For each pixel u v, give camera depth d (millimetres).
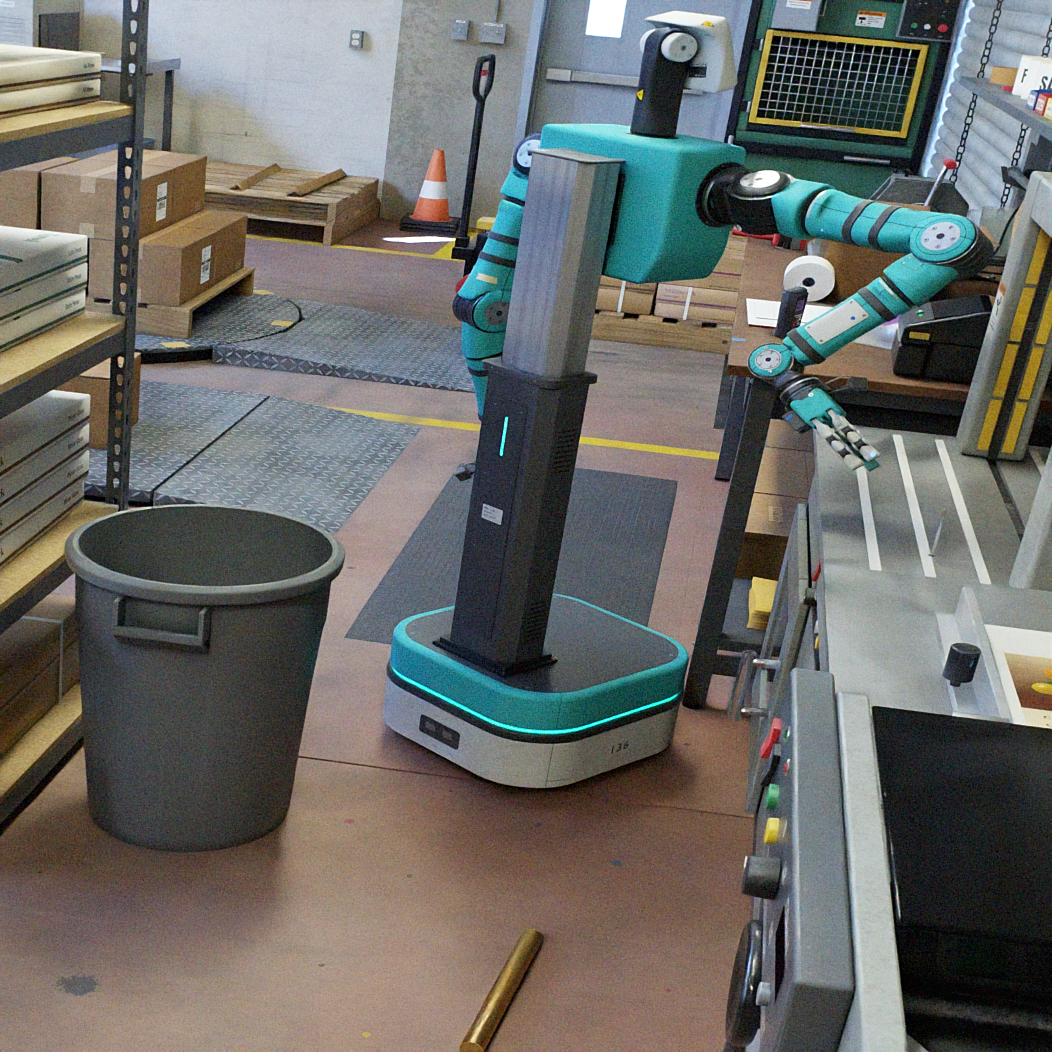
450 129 8764
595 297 2696
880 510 2536
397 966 2455
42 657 2851
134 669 2531
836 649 1703
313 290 7032
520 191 2882
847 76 8302
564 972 2478
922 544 2397
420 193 8710
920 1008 1098
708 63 2630
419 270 7676
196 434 4728
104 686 2586
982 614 1837
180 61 8639
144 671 2526
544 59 8680
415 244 8326
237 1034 2271
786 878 1022
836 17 7673
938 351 3002
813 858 1014
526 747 2913
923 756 1483
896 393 2994
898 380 3009
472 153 6767
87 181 5548
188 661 2508
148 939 2463
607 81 8623
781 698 2655
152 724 2572
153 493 4253
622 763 3061
